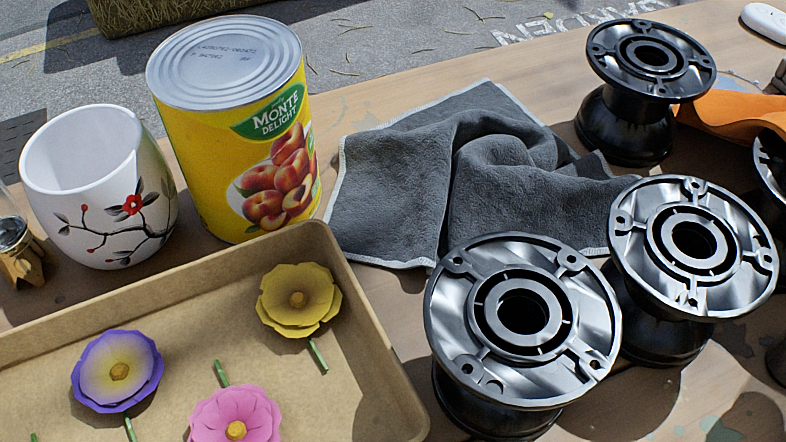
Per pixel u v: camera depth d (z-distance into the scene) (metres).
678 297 0.235
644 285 0.239
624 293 0.281
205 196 0.305
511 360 0.219
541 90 0.419
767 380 0.278
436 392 0.272
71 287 0.315
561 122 0.397
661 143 0.360
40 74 1.739
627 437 0.263
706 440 0.260
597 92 0.378
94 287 0.315
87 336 0.288
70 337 0.283
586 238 0.327
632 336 0.276
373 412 0.269
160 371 0.271
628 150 0.360
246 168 0.285
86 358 0.274
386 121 0.391
